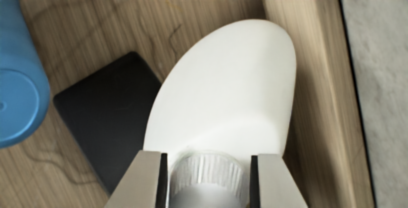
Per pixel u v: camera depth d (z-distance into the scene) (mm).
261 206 239
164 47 555
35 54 428
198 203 254
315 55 533
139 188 246
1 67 403
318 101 562
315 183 639
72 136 529
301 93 584
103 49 537
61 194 572
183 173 263
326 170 606
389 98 509
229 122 269
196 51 330
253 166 258
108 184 503
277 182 250
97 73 540
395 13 456
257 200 244
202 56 320
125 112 521
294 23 540
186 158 271
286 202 241
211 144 270
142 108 521
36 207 568
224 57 307
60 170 563
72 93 532
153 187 247
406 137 511
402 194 552
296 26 539
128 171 254
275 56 302
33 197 564
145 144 312
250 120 268
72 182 571
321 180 625
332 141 571
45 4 508
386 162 553
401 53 470
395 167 544
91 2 520
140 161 258
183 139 275
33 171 555
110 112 522
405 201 553
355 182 579
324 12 505
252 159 261
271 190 246
